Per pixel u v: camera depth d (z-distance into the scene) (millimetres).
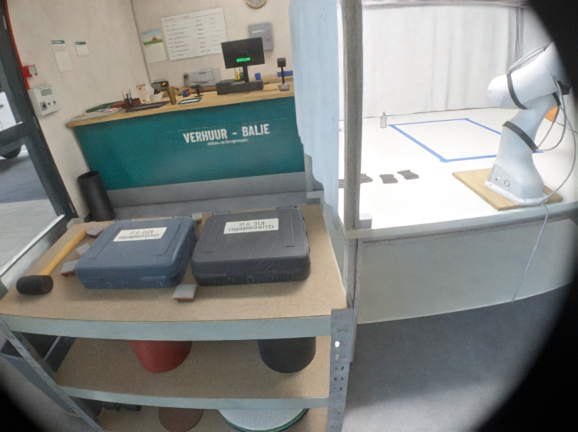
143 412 999
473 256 1356
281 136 2505
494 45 1747
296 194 2684
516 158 851
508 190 877
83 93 2732
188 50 4052
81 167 2644
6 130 1831
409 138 1521
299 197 2624
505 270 1232
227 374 795
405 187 1054
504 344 1122
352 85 675
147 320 594
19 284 669
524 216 828
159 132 2544
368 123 1868
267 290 634
